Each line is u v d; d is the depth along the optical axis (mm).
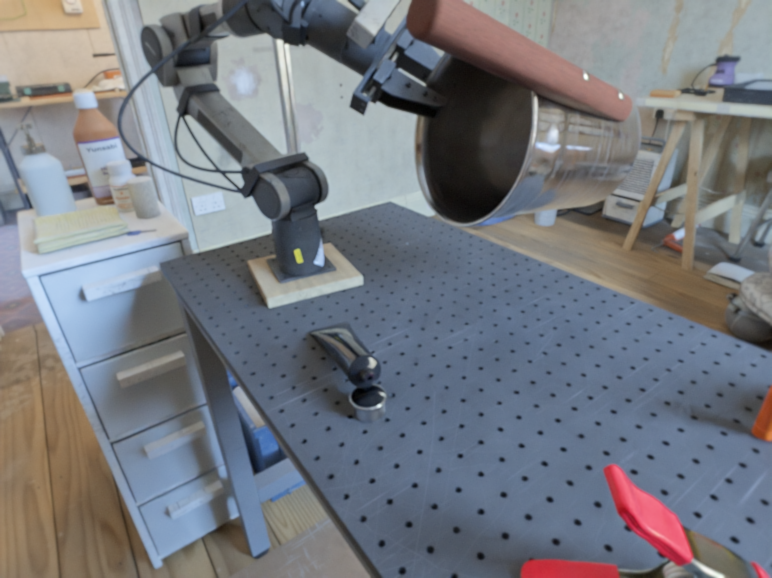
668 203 2994
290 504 1303
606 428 448
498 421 462
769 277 1770
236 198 2451
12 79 3499
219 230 2460
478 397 493
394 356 561
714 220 2809
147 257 878
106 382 919
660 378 507
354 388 514
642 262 2499
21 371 1888
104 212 949
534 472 408
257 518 1114
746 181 2638
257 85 2306
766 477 394
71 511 1313
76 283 826
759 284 1728
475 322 618
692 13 2607
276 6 511
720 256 2522
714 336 572
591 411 469
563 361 539
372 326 619
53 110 3701
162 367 948
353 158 2764
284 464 1145
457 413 474
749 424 445
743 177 2530
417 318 632
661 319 606
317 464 425
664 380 504
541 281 708
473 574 334
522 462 418
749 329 1785
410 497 391
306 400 503
